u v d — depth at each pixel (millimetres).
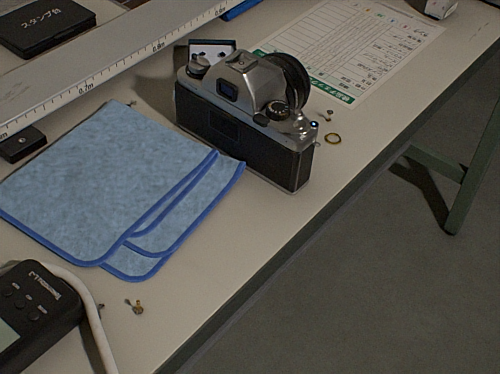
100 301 474
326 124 629
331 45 726
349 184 576
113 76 643
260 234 527
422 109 653
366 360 1318
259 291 1165
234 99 534
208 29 737
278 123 519
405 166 1731
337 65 699
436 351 1341
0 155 573
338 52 717
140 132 594
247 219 538
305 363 1306
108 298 477
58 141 580
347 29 751
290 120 531
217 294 484
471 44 741
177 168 564
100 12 750
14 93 591
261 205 550
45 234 510
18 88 596
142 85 658
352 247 1525
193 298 480
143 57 665
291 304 1404
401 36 746
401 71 698
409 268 1490
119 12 752
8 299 446
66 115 619
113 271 491
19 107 578
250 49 713
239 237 524
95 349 447
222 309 478
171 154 576
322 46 724
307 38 734
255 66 533
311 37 736
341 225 1572
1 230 516
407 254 1518
